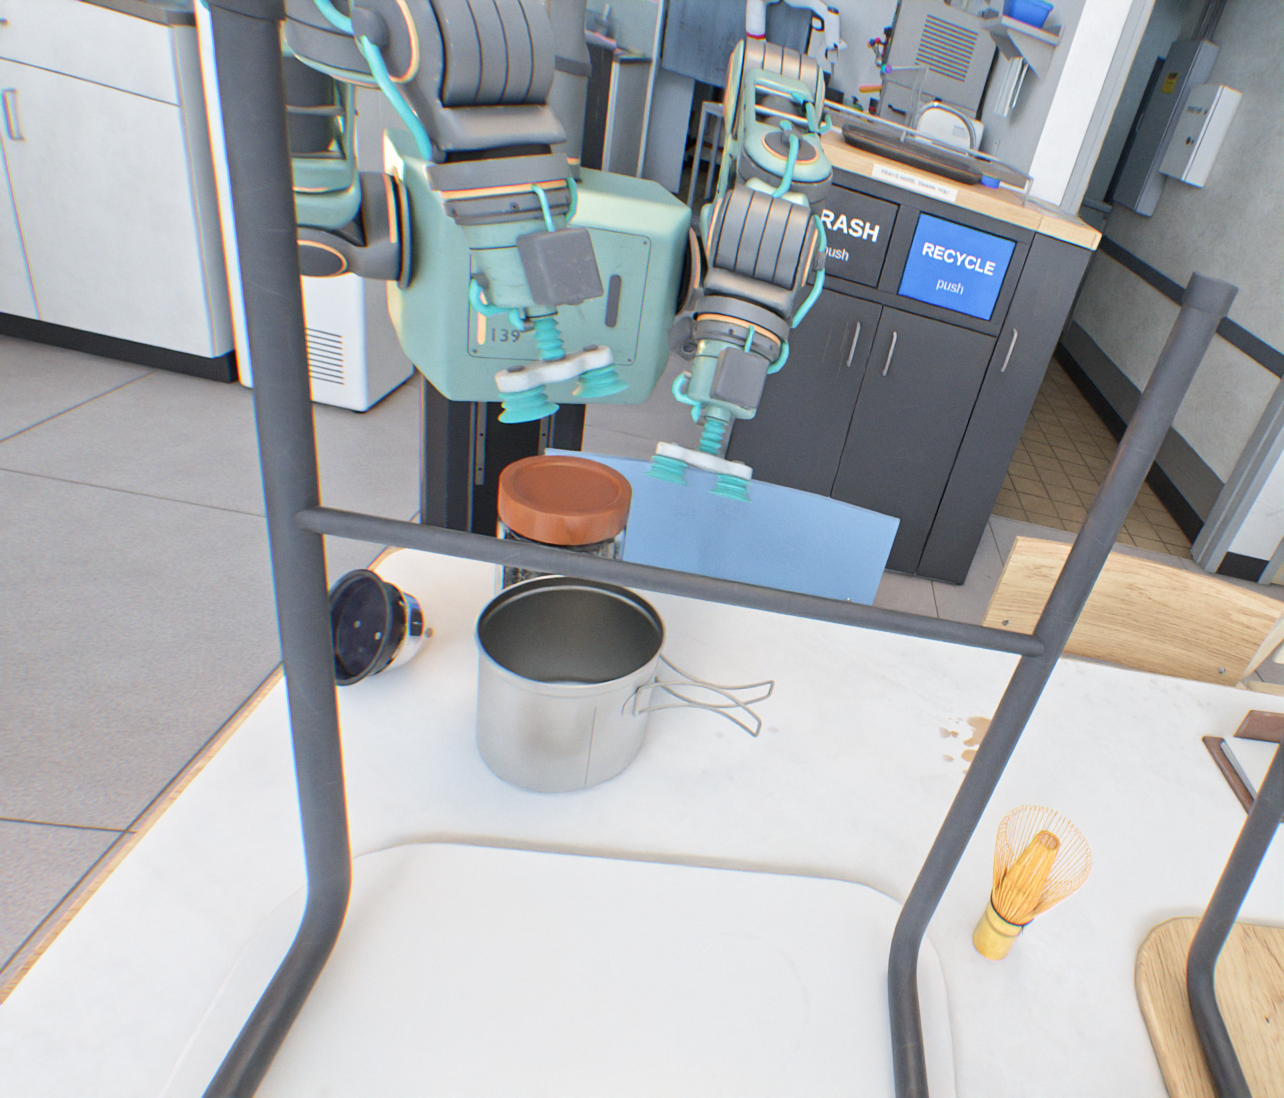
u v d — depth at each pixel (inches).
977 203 73.15
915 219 73.61
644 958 18.42
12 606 55.02
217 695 53.94
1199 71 156.28
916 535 91.03
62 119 69.96
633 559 37.71
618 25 190.65
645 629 23.77
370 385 87.22
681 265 42.21
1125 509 15.74
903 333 78.98
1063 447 150.08
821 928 20.41
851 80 202.11
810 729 27.00
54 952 15.59
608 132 172.15
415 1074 15.28
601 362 18.92
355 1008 15.90
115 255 75.79
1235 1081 19.32
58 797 45.54
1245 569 122.48
